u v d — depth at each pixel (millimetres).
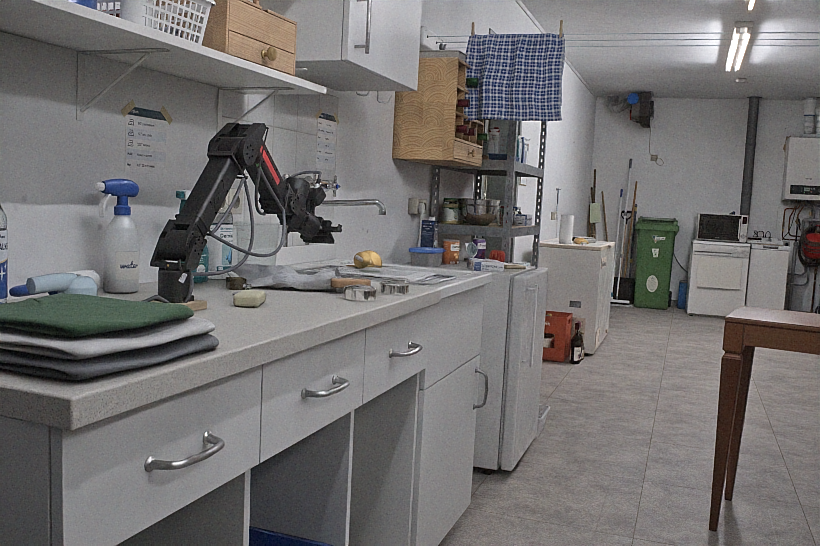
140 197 1808
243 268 1933
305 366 1391
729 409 2684
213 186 1527
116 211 1626
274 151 2371
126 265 1623
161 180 1875
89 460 887
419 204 3528
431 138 3219
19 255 1486
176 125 1911
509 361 3137
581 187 8950
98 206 1679
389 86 2564
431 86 3202
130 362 936
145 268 1847
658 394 4821
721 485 2719
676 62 7084
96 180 1667
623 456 3563
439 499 2324
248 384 1210
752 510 2963
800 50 6220
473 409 2616
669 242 8949
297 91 2063
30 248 1510
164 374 968
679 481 3258
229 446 1172
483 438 3199
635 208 9513
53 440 848
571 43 6548
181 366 1002
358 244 3035
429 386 2151
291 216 1889
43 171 1525
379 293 1872
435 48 3514
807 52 6275
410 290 1967
